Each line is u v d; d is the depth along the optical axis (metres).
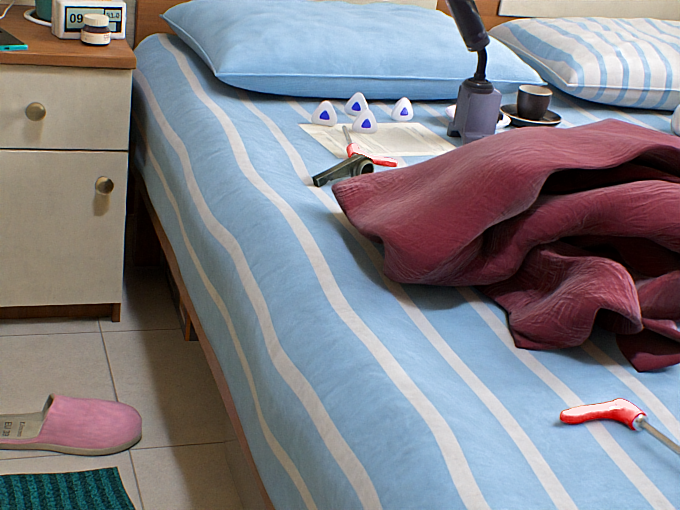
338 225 1.370
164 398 1.869
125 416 1.711
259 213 1.358
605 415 1.008
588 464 0.941
